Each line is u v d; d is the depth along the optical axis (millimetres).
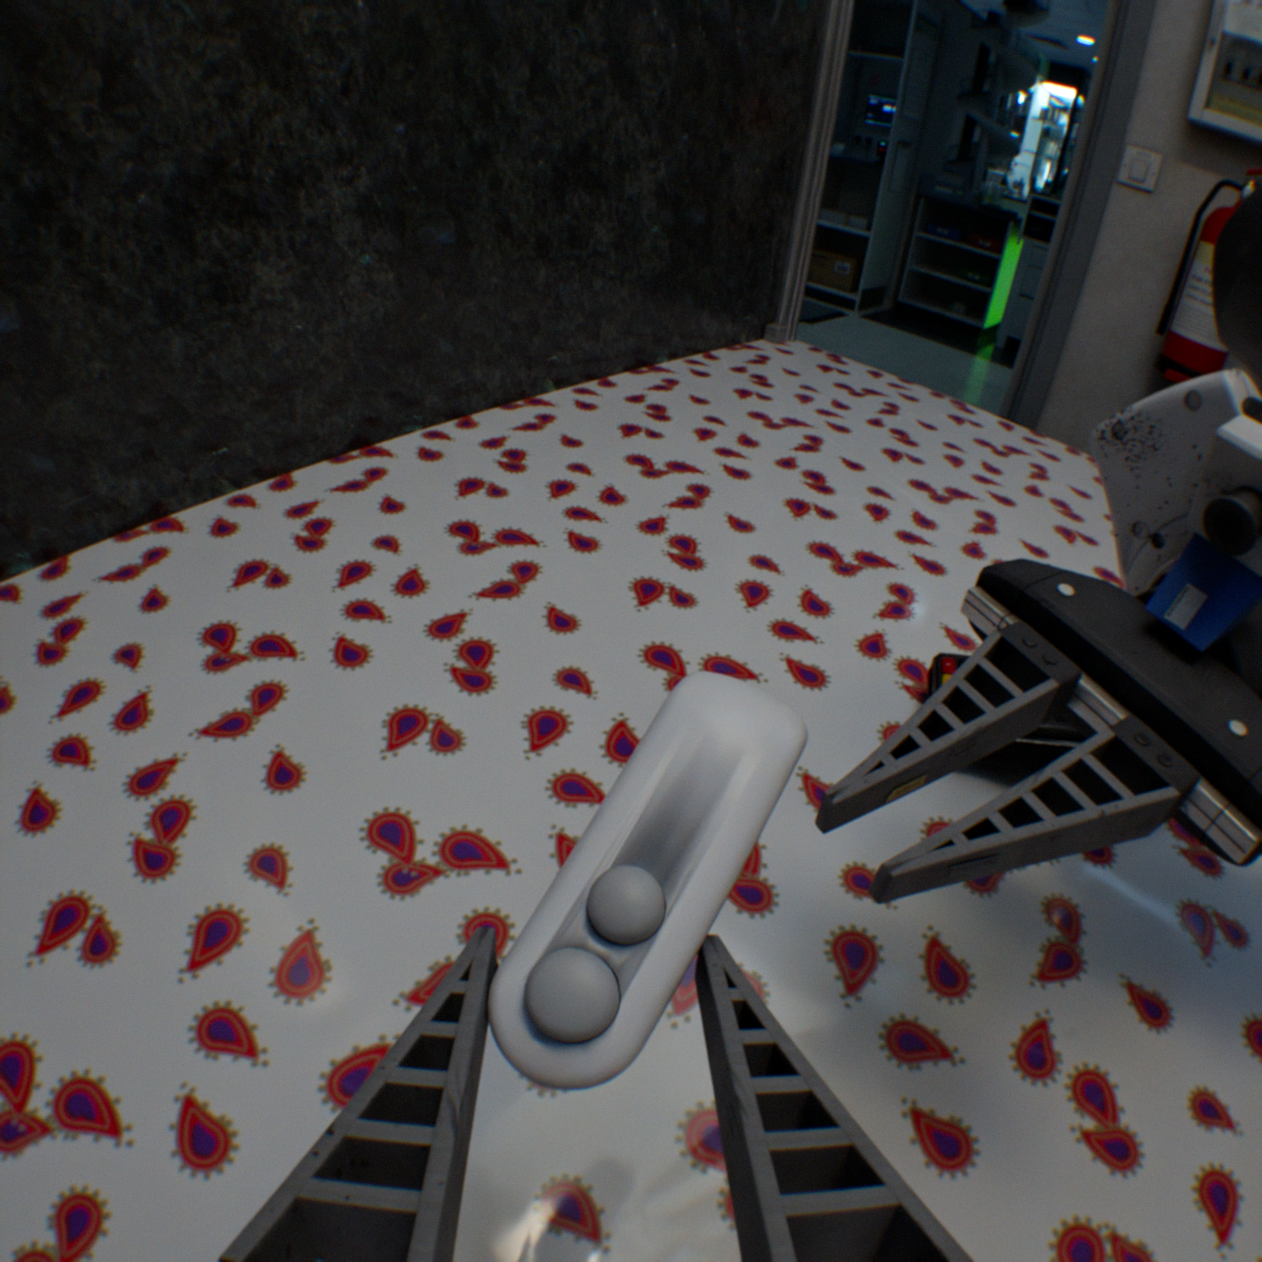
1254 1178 249
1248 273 213
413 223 664
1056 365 1662
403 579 575
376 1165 94
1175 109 1224
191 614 516
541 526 656
